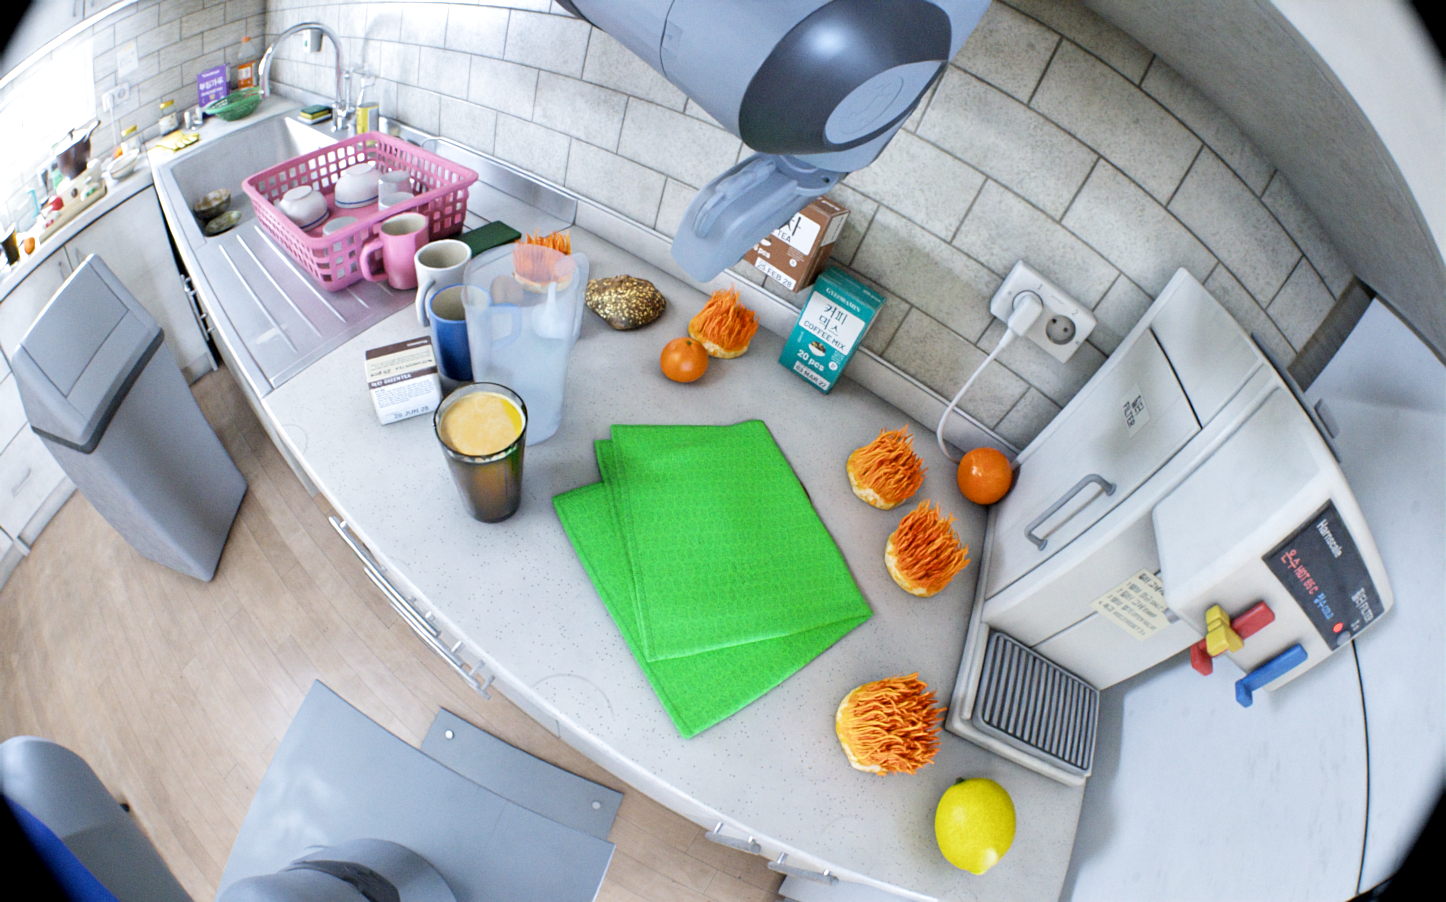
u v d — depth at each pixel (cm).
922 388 66.9
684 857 84.6
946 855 28.7
